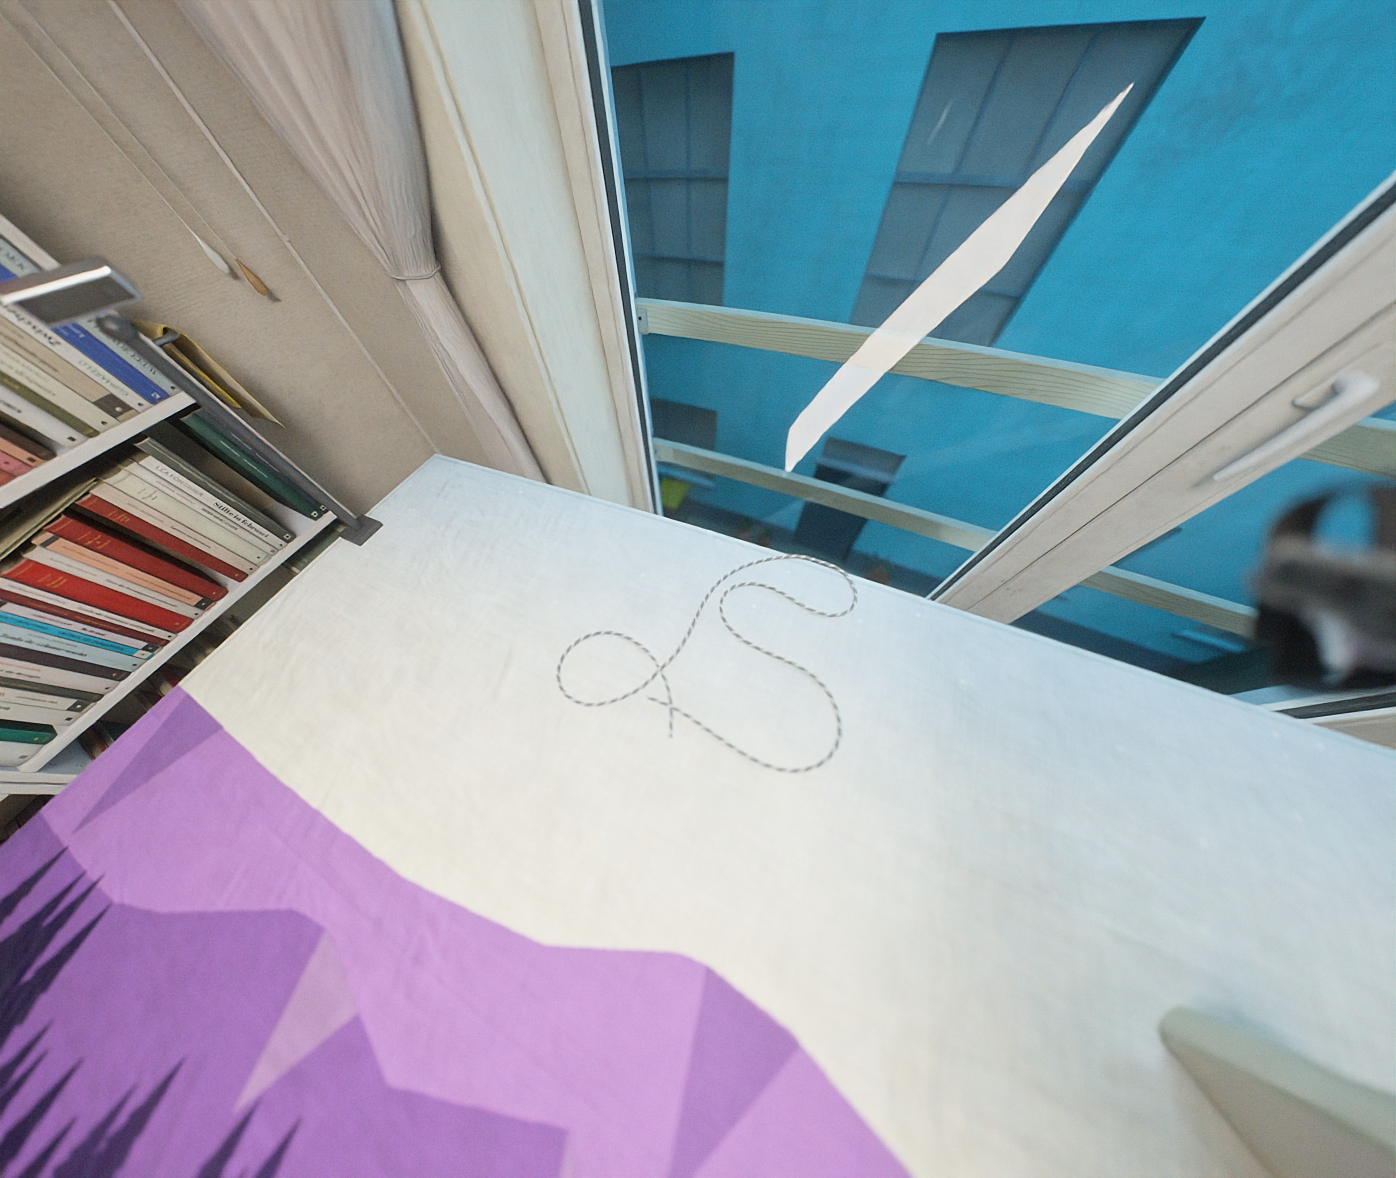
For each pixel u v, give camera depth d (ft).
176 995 1.026
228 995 1.022
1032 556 2.367
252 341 2.350
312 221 2.058
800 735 1.329
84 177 1.620
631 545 1.856
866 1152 0.800
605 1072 0.904
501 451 2.752
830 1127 0.826
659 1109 0.863
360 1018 0.984
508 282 1.790
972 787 1.193
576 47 1.420
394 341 2.663
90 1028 0.992
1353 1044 0.810
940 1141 0.799
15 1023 1.004
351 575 1.894
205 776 1.379
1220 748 1.185
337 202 1.527
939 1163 0.782
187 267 1.994
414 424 3.560
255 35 1.102
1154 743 1.212
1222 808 1.095
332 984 1.027
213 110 1.730
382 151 1.291
